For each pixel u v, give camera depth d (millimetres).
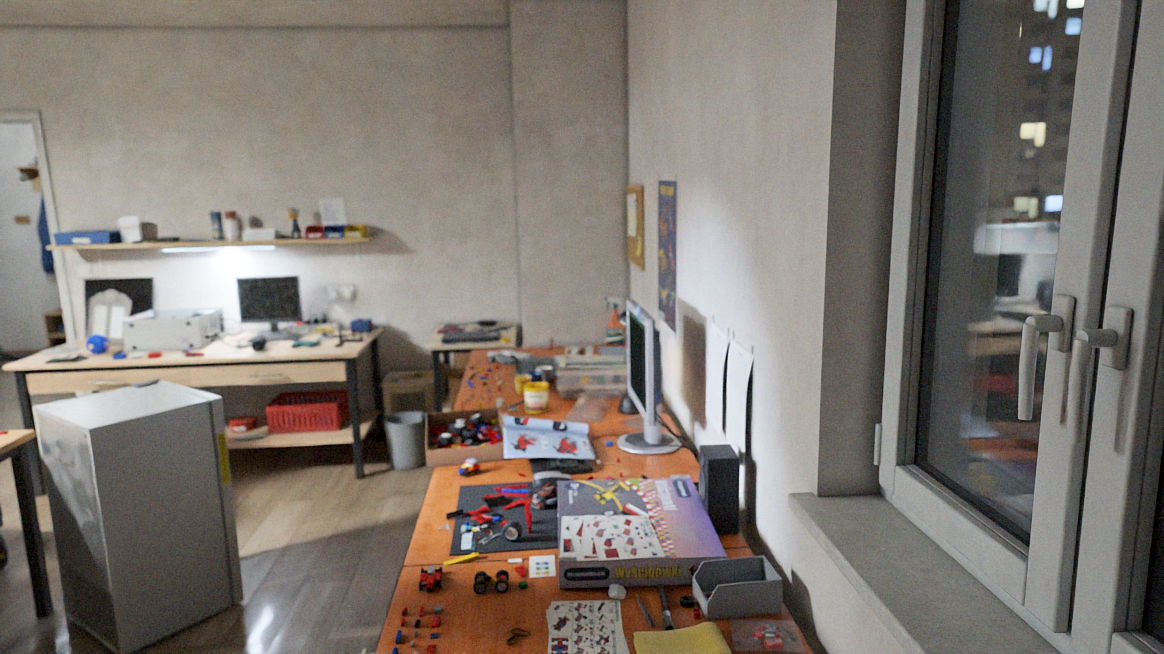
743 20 1916
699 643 1499
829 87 1395
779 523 1773
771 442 1809
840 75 1376
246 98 4641
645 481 2146
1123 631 908
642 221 3649
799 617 1663
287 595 3167
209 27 4553
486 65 4699
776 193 1707
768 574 1673
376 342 4889
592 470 2404
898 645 1209
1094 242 908
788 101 1611
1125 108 883
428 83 4696
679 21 2684
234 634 2906
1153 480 873
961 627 1088
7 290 7854
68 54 4531
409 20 4468
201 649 2820
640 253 3736
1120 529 884
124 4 3992
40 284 7865
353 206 4804
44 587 3056
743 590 1595
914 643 1056
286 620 2987
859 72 1378
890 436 1431
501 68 4708
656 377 2437
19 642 2908
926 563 1265
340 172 4760
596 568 1713
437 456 2486
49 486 2925
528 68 3995
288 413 4920
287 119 4680
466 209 4856
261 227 4790
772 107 1715
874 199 1424
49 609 3083
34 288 7868
